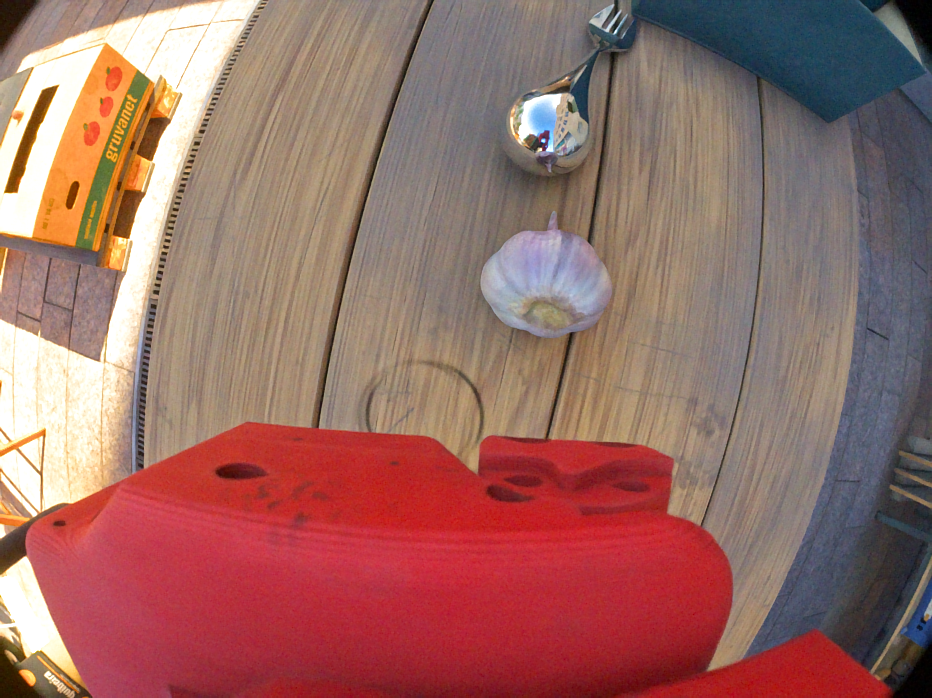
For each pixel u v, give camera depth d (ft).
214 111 0.644
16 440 2.551
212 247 0.657
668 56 0.673
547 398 0.691
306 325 0.671
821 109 0.662
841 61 0.477
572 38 0.665
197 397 0.667
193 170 0.648
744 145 0.687
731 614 0.734
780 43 0.540
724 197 0.690
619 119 0.676
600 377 0.693
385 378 0.679
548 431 0.709
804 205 0.699
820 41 0.465
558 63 0.667
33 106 1.671
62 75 1.678
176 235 0.652
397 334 0.677
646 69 0.673
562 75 0.537
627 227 0.685
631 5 0.660
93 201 2.303
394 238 0.671
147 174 2.932
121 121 2.279
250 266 0.662
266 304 0.666
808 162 0.696
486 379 0.686
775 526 0.727
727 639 0.739
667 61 0.674
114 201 2.596
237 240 0.659
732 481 0.715
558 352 0.688
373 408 0.681
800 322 0.708
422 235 0.672
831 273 0.708
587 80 0.543
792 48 0.533
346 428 0.680
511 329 0.684
